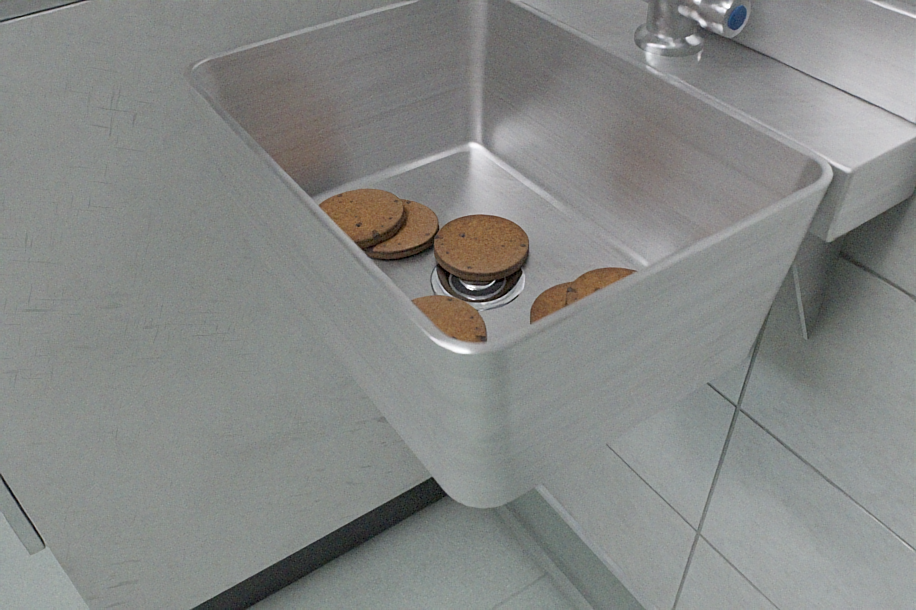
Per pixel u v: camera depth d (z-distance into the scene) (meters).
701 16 0.510
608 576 1.076
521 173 0.678
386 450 1.115
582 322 0.363
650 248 0.579
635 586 1.026
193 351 0.833
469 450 0.396
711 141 0.502
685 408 0.794
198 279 0.788
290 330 0.893
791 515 0.721
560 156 0.631
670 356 0.444
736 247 0.407
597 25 0.582
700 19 0.512
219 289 0.809
